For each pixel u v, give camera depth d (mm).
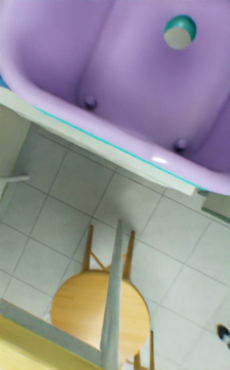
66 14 242
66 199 925
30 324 240
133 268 929
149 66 345
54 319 499
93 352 242
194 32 355
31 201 946
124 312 474
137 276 932
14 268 1004
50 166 913
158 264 913
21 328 196
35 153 914
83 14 271
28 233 970
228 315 905
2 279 1020
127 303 470
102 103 362
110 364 230
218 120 320
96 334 491
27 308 1025
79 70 328
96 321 486
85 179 902
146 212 889
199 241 877
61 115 183
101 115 365
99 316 483
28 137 846
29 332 195
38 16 208
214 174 176
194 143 350
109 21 337
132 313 472
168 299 929
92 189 904
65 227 943
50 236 958
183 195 860
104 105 362
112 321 295
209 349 937
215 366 944
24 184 940
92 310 483
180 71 340
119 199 895
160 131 357
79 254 952
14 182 916
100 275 469
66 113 183
